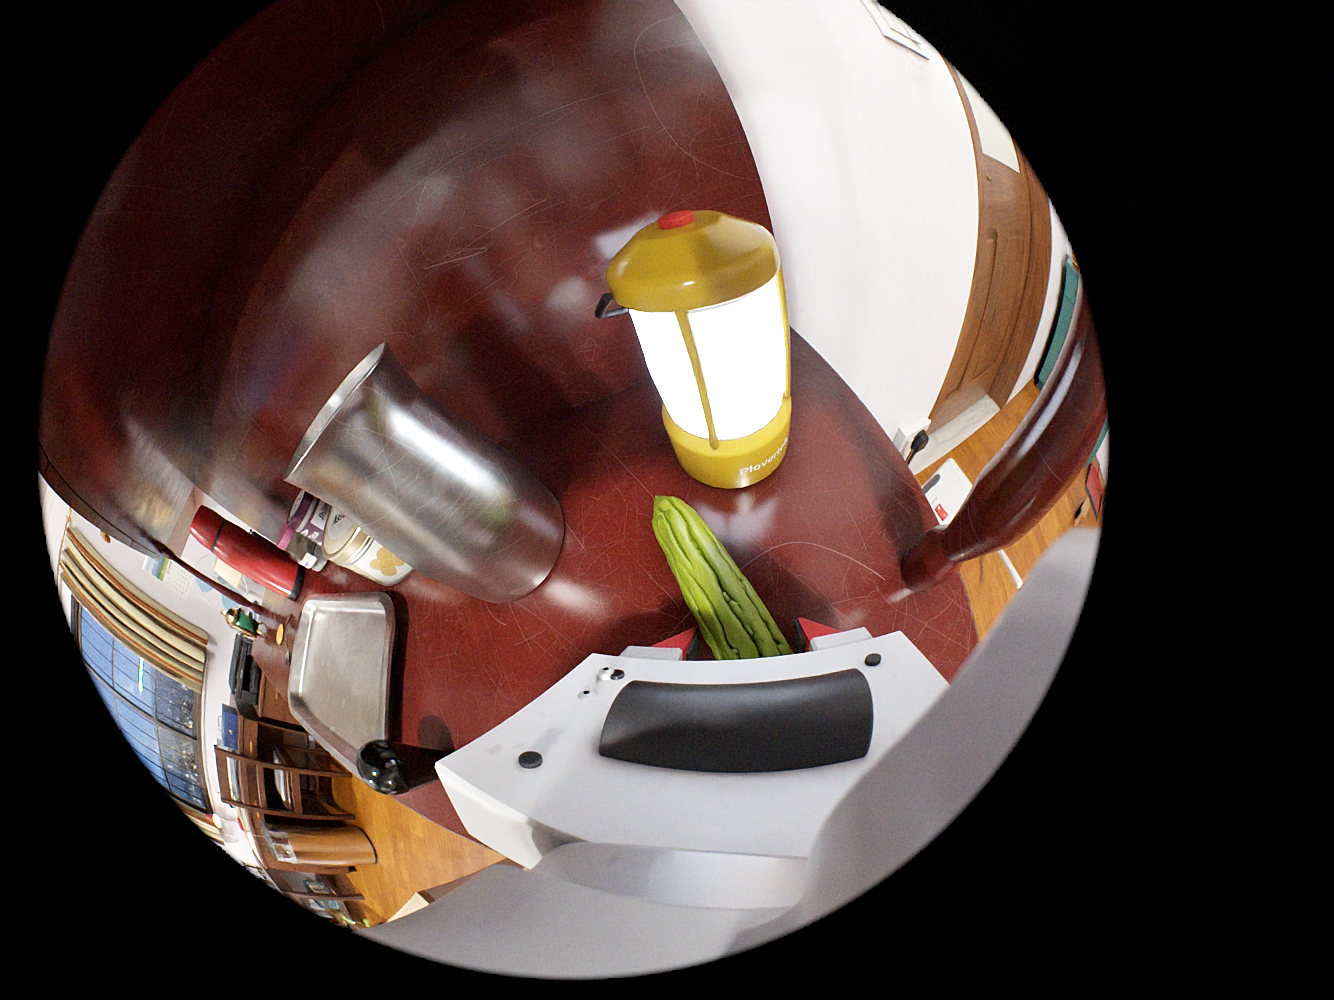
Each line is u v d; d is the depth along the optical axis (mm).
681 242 100
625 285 119
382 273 206
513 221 191
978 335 289
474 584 193
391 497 142
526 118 128
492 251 208
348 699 217
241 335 205
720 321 112
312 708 222
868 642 55
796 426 199
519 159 153
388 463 138
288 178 109
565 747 52
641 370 303
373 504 138
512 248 208
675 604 172
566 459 299
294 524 322
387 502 141
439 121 119
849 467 157
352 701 213
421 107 106
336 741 168
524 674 182
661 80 100
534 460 320
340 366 268
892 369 314
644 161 155
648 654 109
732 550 175
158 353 93
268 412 299
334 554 252
